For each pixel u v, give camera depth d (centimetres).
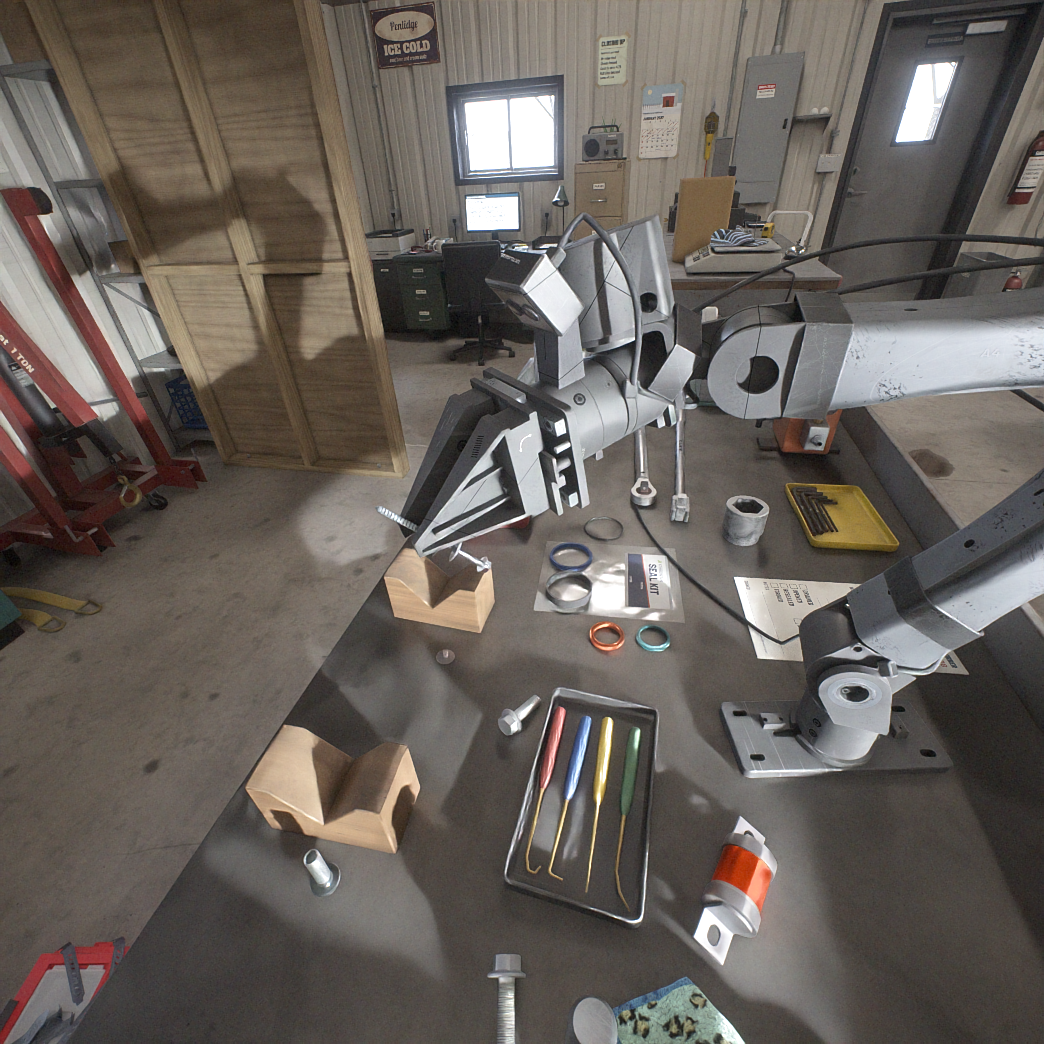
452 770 49.5
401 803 43.9
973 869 40.6
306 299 235.7
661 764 48.9
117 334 273.1
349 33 423.7
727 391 32.2
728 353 31.0
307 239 220.0
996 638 56.6
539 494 32.7
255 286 230.0
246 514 250.6
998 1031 33.2
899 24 361.8
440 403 356.0
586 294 31.4
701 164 420.3
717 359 31.4
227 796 136.1
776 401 31.7
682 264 217.9
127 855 125.3
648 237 29.4
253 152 205.3
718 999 35.2
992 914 38.2
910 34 365.4
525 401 31.8
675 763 48.9
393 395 252.4
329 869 42.0
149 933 40.0
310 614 191.0
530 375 134.8
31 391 207.9
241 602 198.4
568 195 452.4
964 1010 34.1
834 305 30.6
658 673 57.5
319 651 175.9
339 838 44.0
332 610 192.2
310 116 193.5
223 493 268.7
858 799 45.4
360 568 211.8
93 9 190.3
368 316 224.0
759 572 70.4
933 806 44.6
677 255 221.8
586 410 32.6
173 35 181.8
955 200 406.8
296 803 42.6
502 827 45.0
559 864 42.1
